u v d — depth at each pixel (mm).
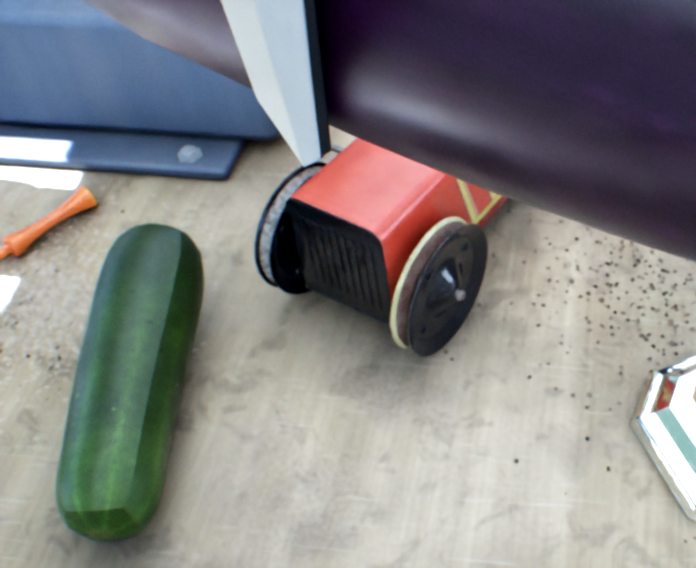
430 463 378
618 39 87
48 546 341
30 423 380
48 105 490
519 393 405
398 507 363
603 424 395
